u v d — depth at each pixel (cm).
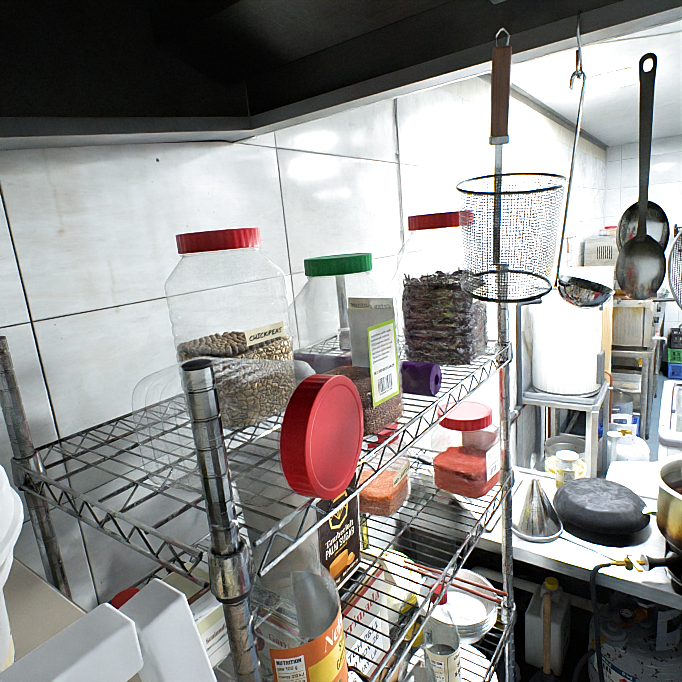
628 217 61.6
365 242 146.7
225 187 101.8
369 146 145.9
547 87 259.9
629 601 163.6
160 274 90.3
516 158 266.2
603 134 440.9
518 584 199.4
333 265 60.5
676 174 501.8
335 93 81.1
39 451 74.7
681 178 500.2
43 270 73.8
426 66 71.3
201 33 82.1
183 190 93.5
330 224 132.1
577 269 297.1
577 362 270.6
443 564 210.7
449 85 191.2
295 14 75.8
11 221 70.0
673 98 316.0
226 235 67.4
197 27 80.5
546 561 143.8
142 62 84.6
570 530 155.2
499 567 212.8
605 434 307.0
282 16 76.5
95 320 80.8
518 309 271.7
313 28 79.1
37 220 72.8
